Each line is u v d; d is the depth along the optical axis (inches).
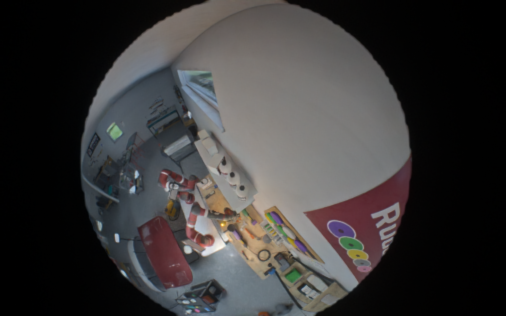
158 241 43.23
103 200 49.24
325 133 6.11
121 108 73.76
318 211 10.72
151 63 14.08
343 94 3.50
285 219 22.56
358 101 2.90
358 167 4.64
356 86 2.48
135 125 114.39
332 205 8.20
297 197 13.92
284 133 9.95
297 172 11.33
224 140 32.98
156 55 9.51
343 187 6.42
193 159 121.48
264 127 12.22
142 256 49.01
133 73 10.64
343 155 5.51
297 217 17.09
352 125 4.00
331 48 2.02
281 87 6.95
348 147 4.90
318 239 13.52
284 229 24.03
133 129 115.12
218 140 41.85
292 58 4.46
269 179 19.38
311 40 2.47
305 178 10.56
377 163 3.11
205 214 36.76
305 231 16.85
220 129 26.07
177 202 85.40
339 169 6.27
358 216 5.28
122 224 63.01
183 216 84.67
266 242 47.41
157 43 4.13
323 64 3.25
